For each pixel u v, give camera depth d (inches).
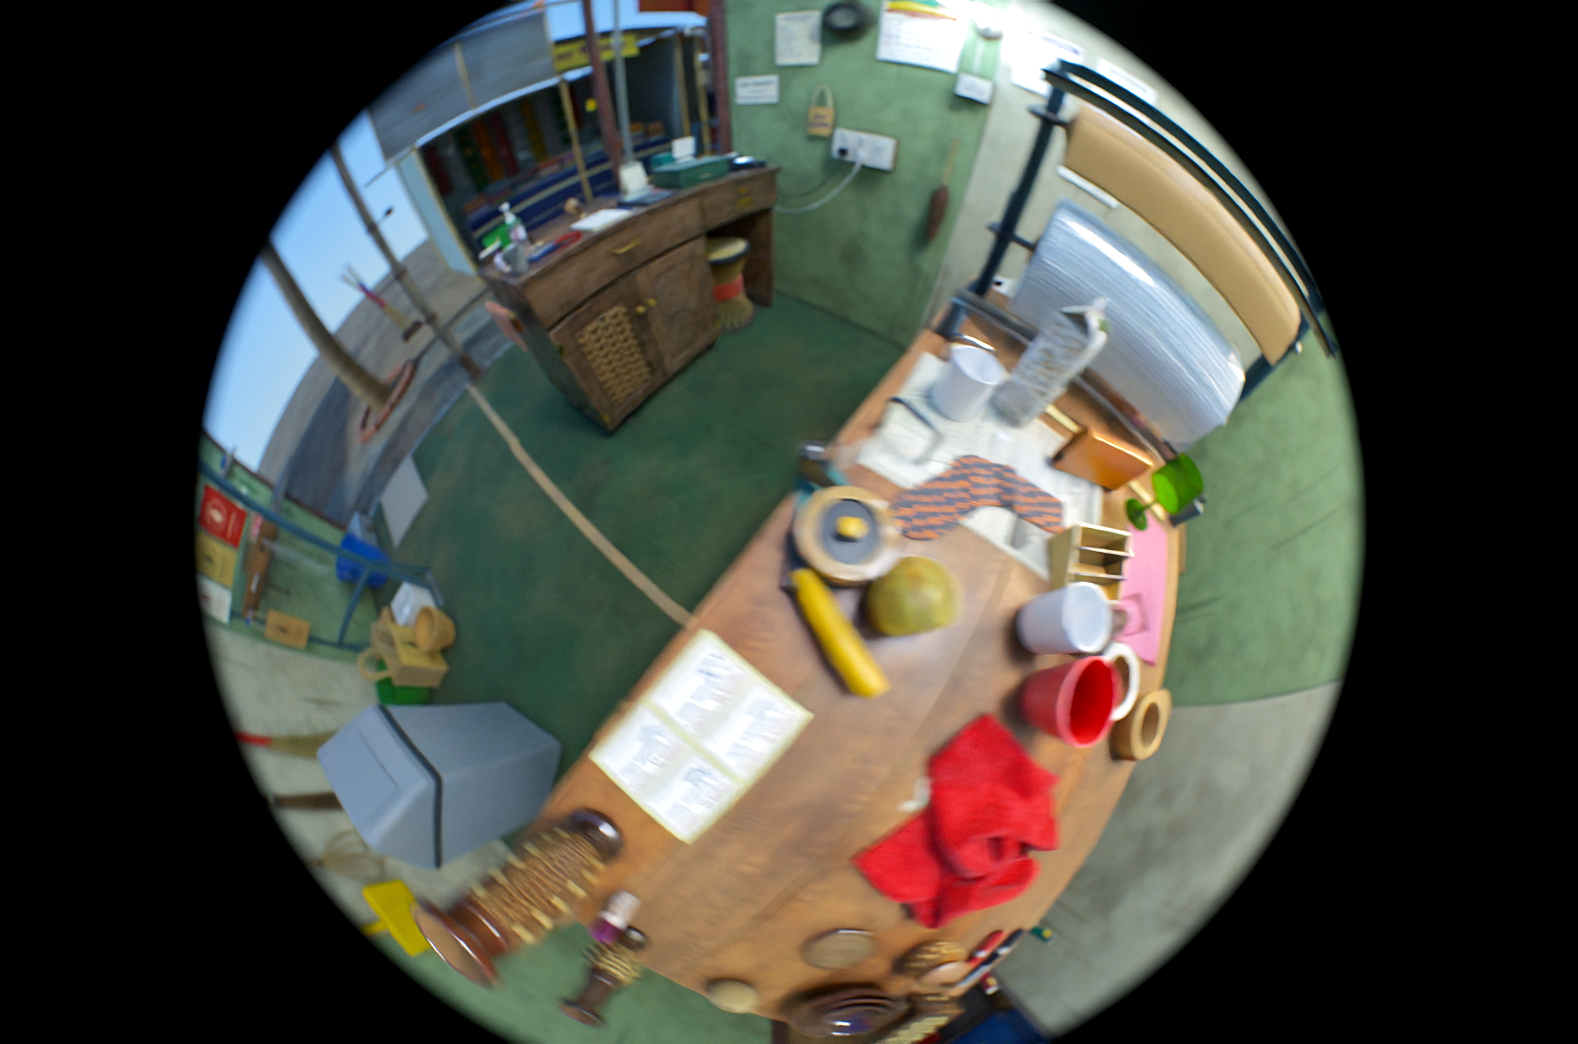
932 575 11.92
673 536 49.15
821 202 43.68
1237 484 17.50
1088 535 14.27
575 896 5.62
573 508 50.80
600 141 86.58
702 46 67.00
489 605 44.11
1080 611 12.15
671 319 48.05
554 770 34.40
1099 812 9.37
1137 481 17.80
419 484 52.82
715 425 56.64
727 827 10.99
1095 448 14.57
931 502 16.53
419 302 38.06
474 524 49.58
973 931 7.32
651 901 8.93
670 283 42.67
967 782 10.98
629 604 45.26
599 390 45.10
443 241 82.98
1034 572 15.28
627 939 7.01
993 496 16.71
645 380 52.55
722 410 57.89
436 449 56.97
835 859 10.31
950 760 11.34
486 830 18.93
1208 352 8.60
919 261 46.62
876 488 17.01
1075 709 11.18
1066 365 13.10
